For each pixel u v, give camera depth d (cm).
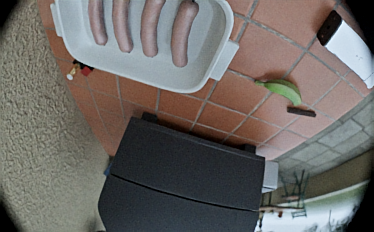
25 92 29.1
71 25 23.7
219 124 43.5
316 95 26.2
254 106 34.4
